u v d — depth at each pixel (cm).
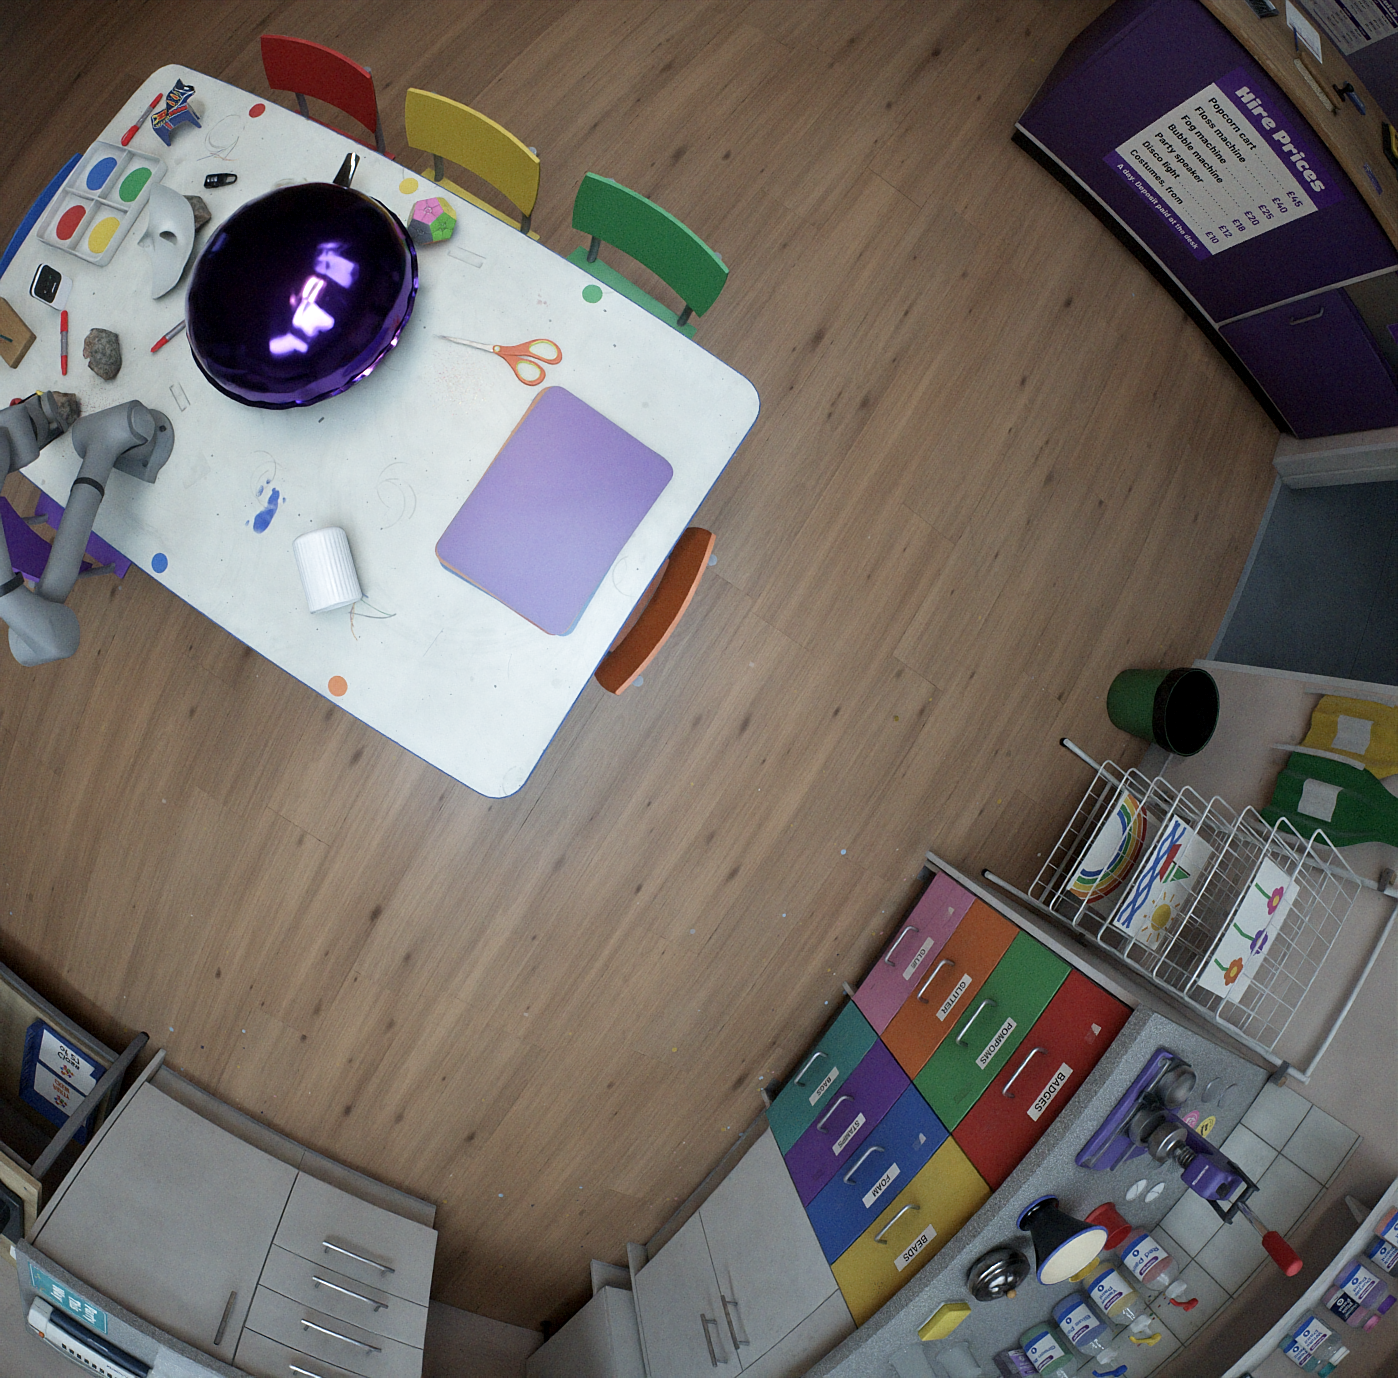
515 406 97.8
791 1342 109.5
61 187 76.7
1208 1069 100.8
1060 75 142.2
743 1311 126.6
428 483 96.7
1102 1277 99.8
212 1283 95.3
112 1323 66.1
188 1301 86.1
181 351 86.8
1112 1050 97.4
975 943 147.4
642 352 100.3
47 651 59.2
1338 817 121.1
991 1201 97.0
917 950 163.3
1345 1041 95.6
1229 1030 121.7
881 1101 140.8
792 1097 167.7
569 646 102.7
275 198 71.5
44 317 80.1
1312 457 181.0
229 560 92.0
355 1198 148.7
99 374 81.3
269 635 94.3
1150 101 123.5
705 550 106.1
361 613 96.6
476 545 98.0
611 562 101.8
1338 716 134.6
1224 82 102.7
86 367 83.3
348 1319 109.6
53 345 81.3
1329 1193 76.5
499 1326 175.4
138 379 85.7
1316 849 128.2
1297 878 129.4
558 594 100.9
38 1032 124.7
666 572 117.8
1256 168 118.3
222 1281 97.7
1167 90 116.8
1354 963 103.9
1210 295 168.8
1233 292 161.0
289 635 94.9
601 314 98.6
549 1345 162.8
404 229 83.2
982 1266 91.8
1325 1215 73.7
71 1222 81.5
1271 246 136.2
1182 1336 79.5
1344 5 103.1
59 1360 60.4
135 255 82.7
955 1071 128.7
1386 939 99.2
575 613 101.6
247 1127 152.7
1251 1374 58.2
